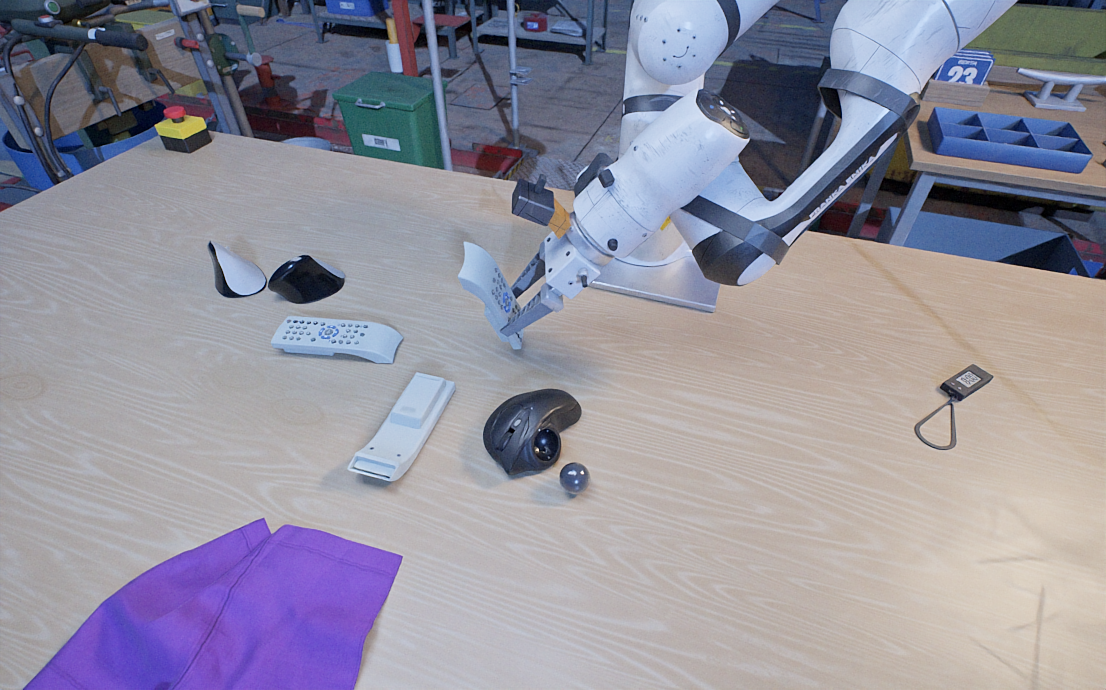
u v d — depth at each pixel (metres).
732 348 0.785
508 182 1.139
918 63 0.537
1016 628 0.515
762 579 0.548
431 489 0.622
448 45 4.727
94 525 0.591
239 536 0.579
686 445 0.665
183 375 0.749
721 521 0.593
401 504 0.609
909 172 2.711
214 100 1.985
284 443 0.668
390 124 2.390
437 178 1.152
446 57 4.495
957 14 0.518
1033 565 0.558
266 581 0.537
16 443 0.669
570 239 0.632
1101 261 2.477
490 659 0.497
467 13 4.697
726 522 0.593
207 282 0.898
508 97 3.860
